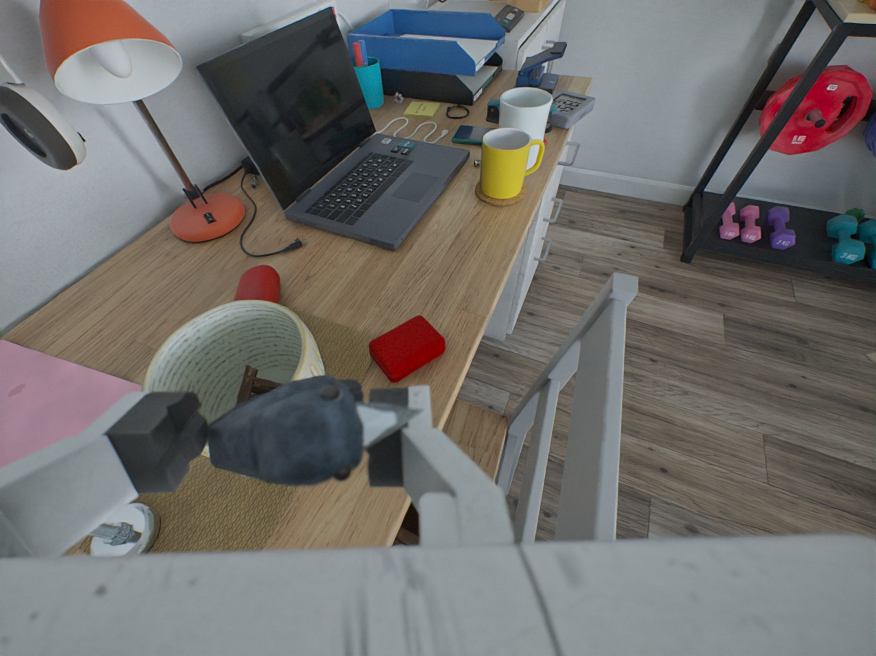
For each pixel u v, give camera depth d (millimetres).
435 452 69
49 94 522
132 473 80
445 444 71
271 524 359
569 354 470
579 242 1693
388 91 998
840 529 951
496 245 600
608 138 1748
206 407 392
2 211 514
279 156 635
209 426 98
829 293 1429
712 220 1403
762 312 1390
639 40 1449
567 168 1922
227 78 543
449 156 754
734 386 1212
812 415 1138
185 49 665
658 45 1437
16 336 535
